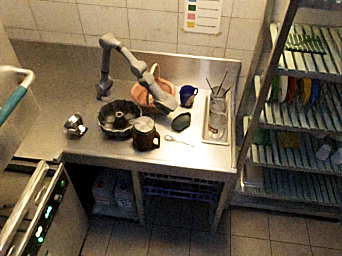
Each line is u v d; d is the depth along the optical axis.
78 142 1.614
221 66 1.817
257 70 1.833
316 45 1.402
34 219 1.302
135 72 1.520
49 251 1.481
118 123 1.656
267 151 1.866
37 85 1.940
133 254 2.047
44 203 1.372
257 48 1.663
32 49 1.908
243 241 2.135
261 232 2.186
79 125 1.591
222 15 1.599
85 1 1.641
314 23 1.566
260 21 1.596
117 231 2.157
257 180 2.080
